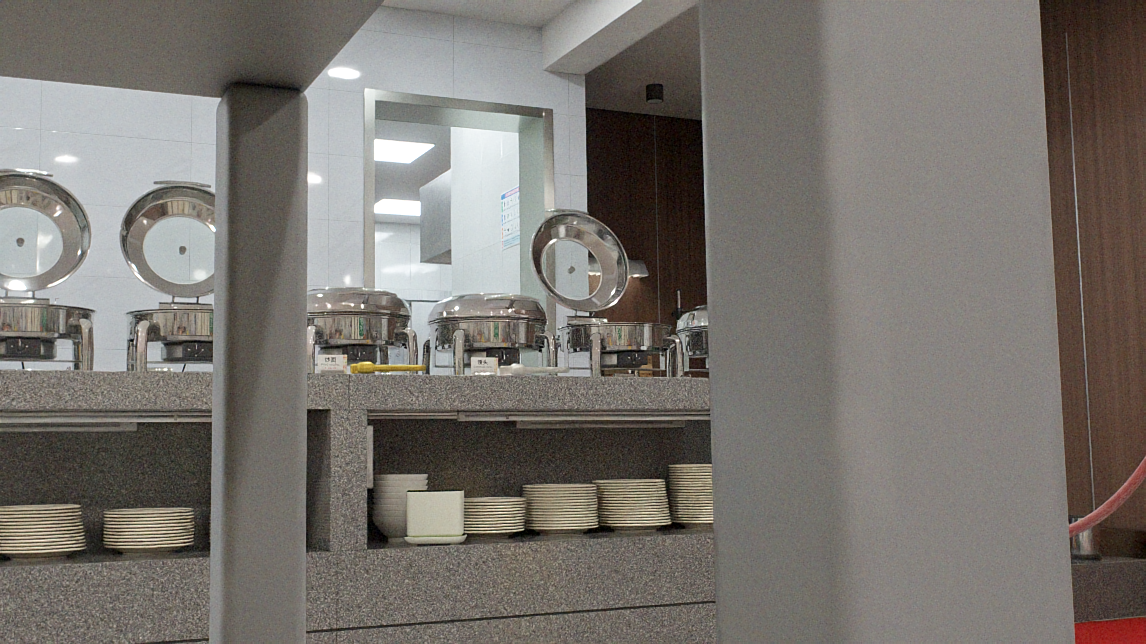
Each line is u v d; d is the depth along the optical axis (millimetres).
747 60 169
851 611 147
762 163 165
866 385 148
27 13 459
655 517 4349
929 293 152
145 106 5383
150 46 497
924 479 149
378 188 10572
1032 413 157
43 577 3324
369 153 5768
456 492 3870
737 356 169
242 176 539
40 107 5205
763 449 162
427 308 12107
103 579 3385
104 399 3432
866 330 149
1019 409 157
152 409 3491
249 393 531
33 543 3508
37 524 3514
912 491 148
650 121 7852
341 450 3691
